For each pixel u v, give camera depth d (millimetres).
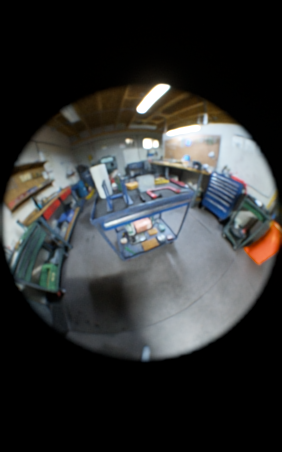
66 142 1561
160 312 516
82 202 2340
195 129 943
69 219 1415
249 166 431
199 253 939
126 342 253
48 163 959
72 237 1386
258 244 435
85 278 814
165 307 550
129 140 2986
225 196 961
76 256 1064
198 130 903
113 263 989
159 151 3779
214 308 374
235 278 507
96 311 512
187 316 419
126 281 810
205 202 1457
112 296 673
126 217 442
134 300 642
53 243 1016
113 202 562
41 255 691
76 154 2407
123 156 3463
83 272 876
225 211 1022
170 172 2751
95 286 748
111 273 887
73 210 1698
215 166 1118
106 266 958
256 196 510
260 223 917
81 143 2148
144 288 738
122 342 249
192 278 728
